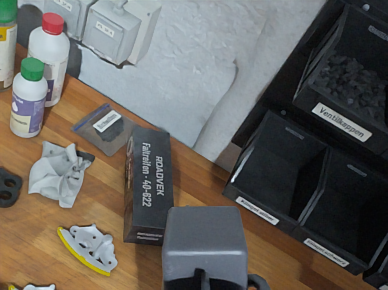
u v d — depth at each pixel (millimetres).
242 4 690
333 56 589
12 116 709
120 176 768
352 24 578
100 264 636
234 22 728
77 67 1000
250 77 740
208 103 884
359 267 646
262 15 686
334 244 637
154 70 896
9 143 722
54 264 619
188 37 798
